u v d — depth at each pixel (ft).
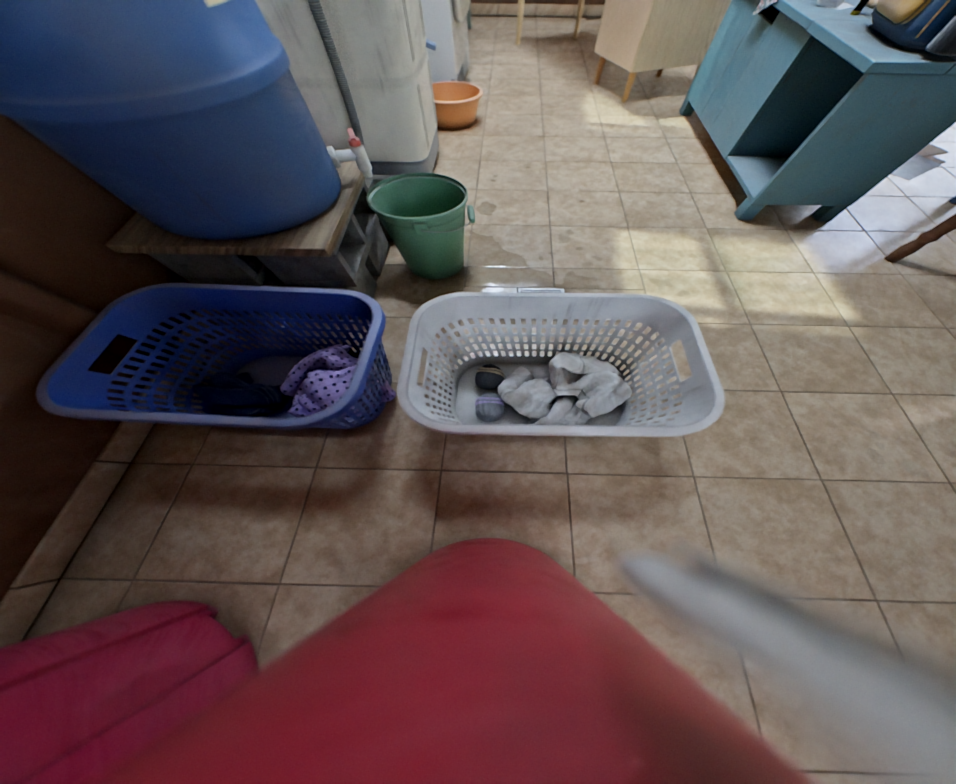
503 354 2.794
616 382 2.215
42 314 1.793
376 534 2.086
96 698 1.179
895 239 3.587
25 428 1.795
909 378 2.684
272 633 1.830
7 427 1.729
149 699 1.283
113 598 1.909
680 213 3.818
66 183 1.923
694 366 1.799
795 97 3.360
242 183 1.745
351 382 1.670
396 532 2.092
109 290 2.152
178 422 1.563
